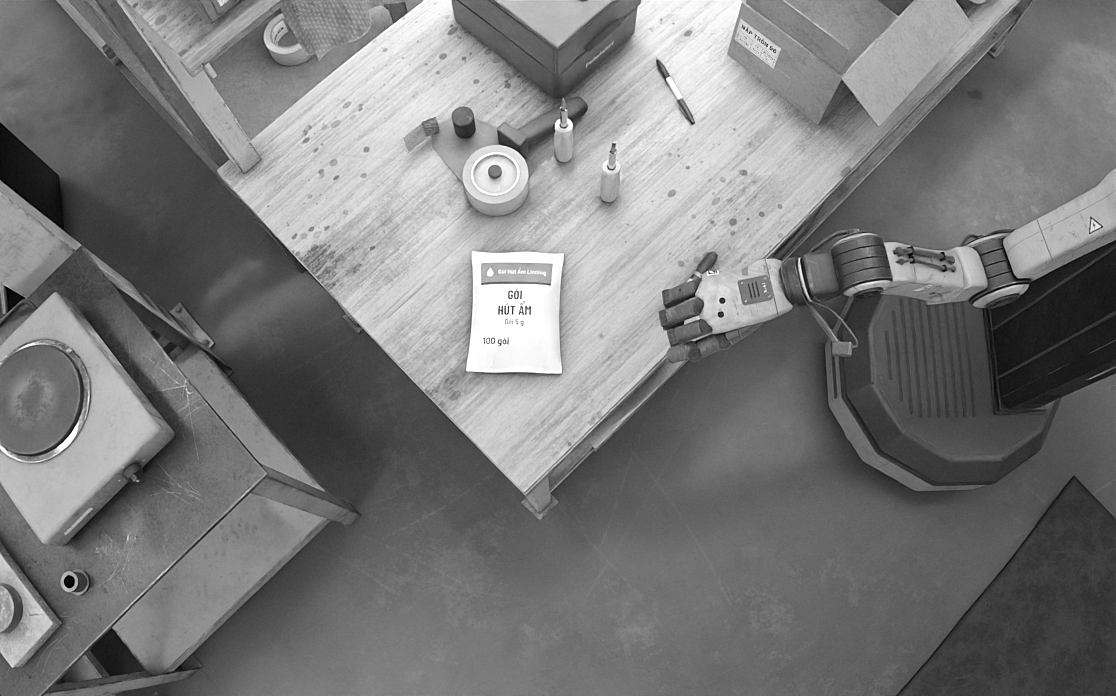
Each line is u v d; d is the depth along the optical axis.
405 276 1.391
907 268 1.127
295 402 2.202
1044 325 1.702
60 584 1.347
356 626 2.063
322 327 2.250
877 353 1.953
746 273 1.148
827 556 2.095
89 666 1.842
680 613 2.066
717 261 1.393
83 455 1.320
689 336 1.168
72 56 2.483
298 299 2.270
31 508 1.298
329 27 1.051
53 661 1.315
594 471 2.153
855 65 1.316
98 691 1.553
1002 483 2.132
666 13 1.513
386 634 2.058
